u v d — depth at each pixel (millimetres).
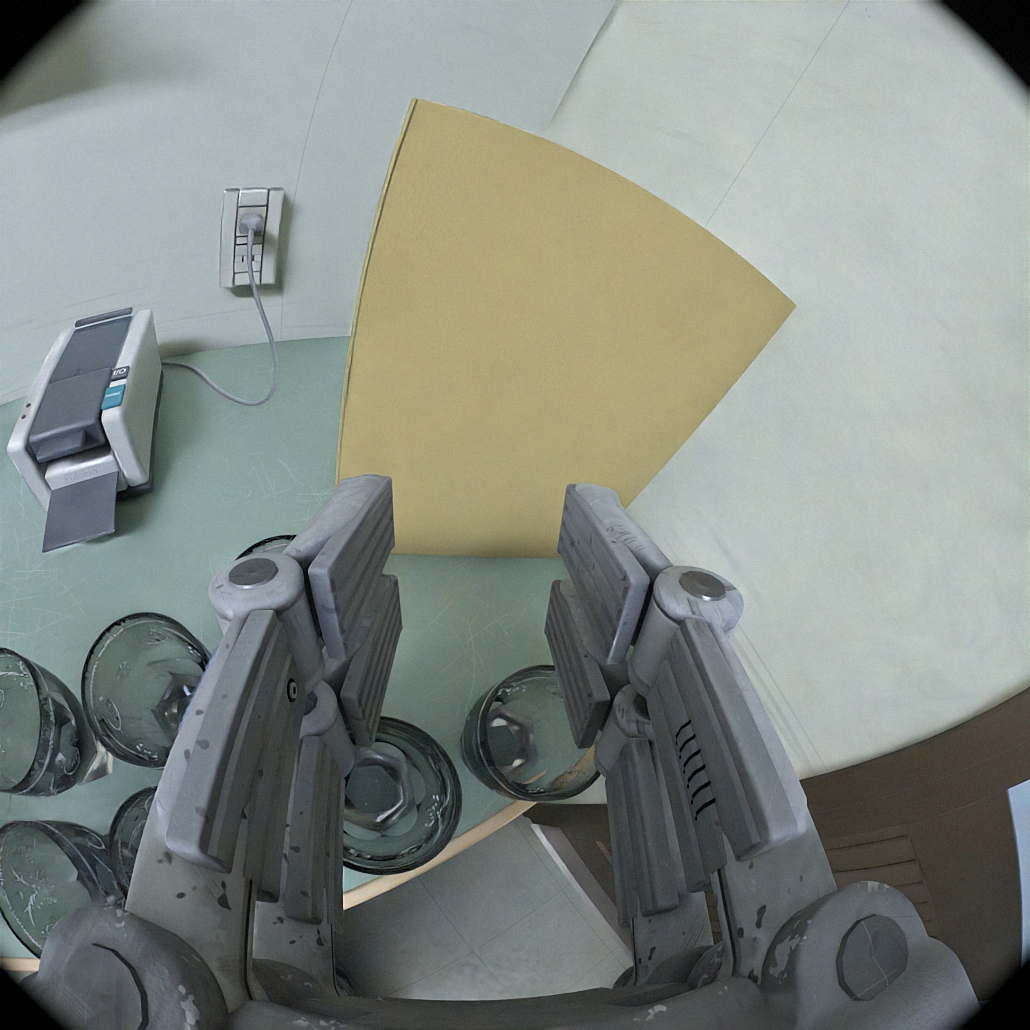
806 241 205
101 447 197
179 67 95
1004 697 122
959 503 162
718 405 321
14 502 168
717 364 216
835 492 251
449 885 694
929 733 182
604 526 79
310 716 61
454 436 231
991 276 92
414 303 156
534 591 359
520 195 123
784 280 234
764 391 282
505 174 114
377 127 272
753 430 300
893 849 223
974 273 103
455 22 181
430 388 198
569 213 132
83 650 162
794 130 160
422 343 175
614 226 139
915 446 187
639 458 283
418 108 85
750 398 294
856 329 201
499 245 141
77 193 124
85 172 114
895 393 190
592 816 613
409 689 263
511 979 548
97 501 189
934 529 183
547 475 279
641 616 71
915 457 188
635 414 243
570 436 250
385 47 186
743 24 117
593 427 247
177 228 241
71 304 205
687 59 183
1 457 171
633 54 216
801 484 275
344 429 207
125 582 206
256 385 375
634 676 65
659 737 51
